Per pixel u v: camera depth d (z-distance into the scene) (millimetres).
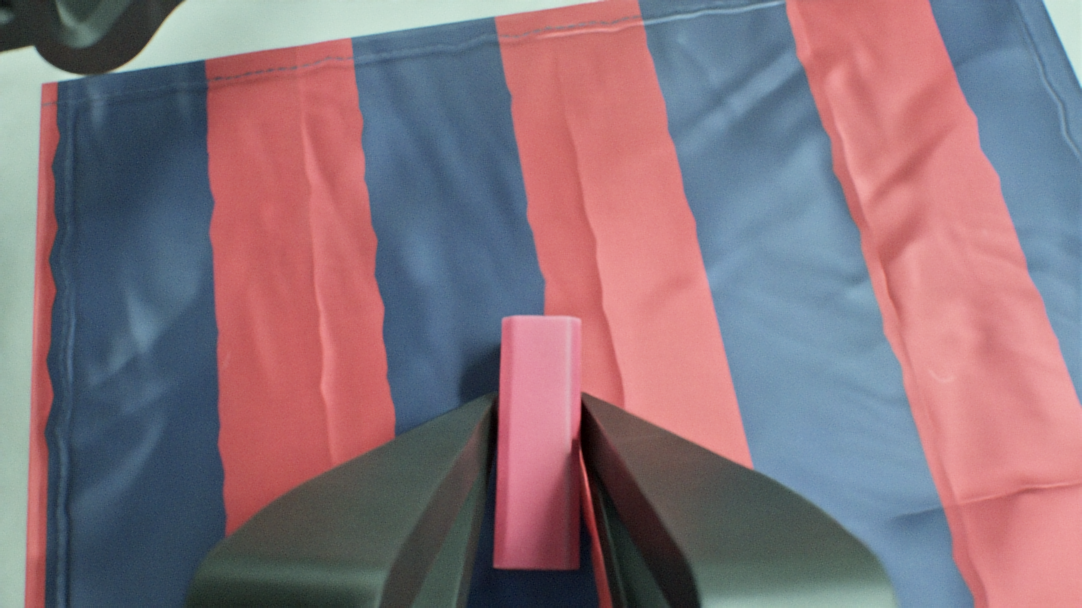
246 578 69
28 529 144
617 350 154
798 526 77
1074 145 168
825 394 151
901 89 172
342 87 172
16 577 142
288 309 157
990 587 140
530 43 176
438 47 176
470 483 115
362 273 159
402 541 76
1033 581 141
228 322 156
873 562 70
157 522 144
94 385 152
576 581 140
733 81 173
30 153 169
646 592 107
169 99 172
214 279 159
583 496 146
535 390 128
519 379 129
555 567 120
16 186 166
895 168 166
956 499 144
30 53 177
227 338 155
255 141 169
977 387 152
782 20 178
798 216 163
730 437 149
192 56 176
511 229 162
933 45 176
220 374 153
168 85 173
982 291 158
